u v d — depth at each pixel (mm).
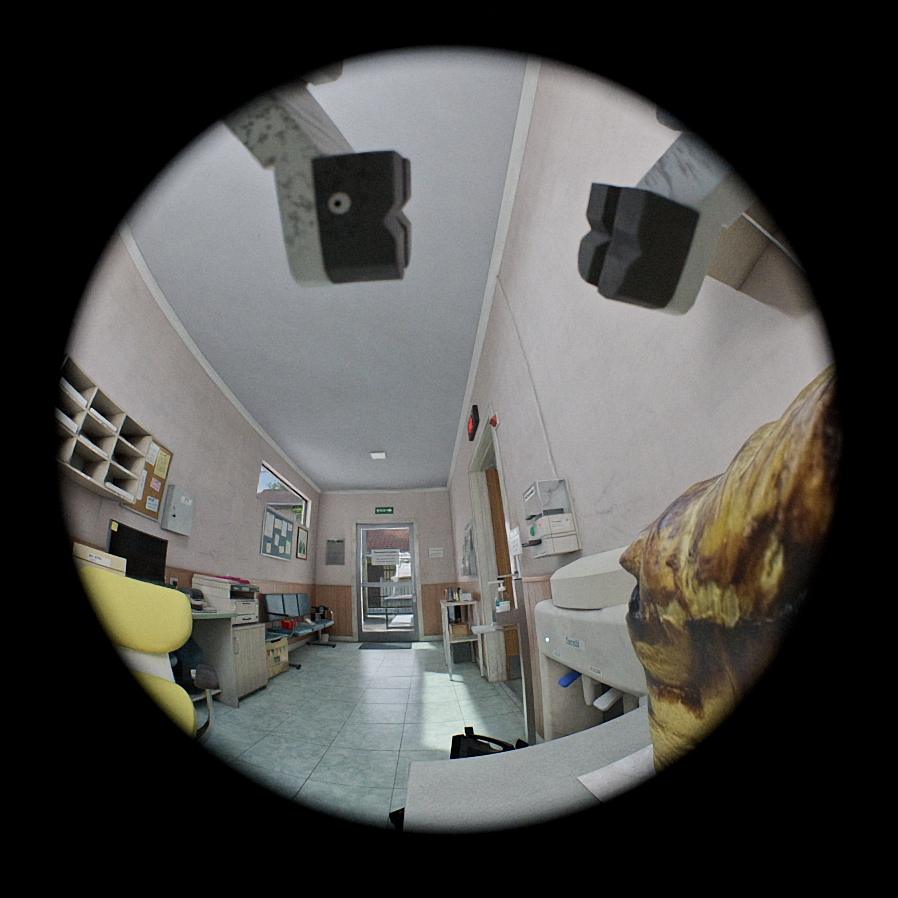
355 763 847
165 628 557
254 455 3008
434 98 749
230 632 1418
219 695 1155
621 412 682
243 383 2396
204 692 1037
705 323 386
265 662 1759
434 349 2329
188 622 628
